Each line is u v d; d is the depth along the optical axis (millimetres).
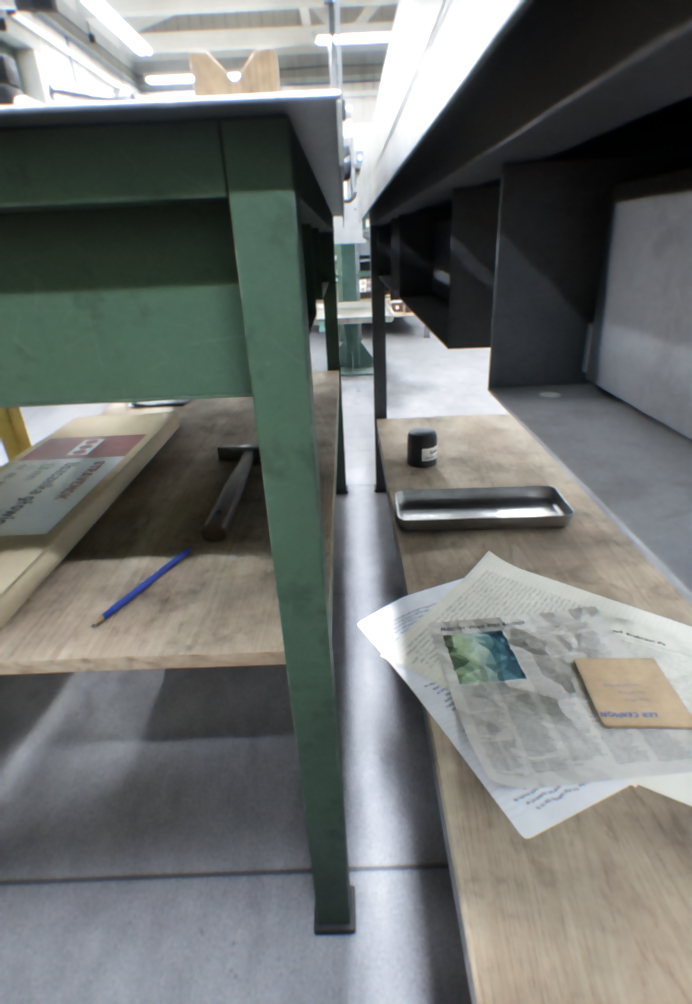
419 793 836
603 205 316
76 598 621
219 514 747
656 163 307
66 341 397
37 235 366
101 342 398
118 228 365
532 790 554
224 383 412
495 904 462
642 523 187
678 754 583
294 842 775
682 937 435
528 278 333
